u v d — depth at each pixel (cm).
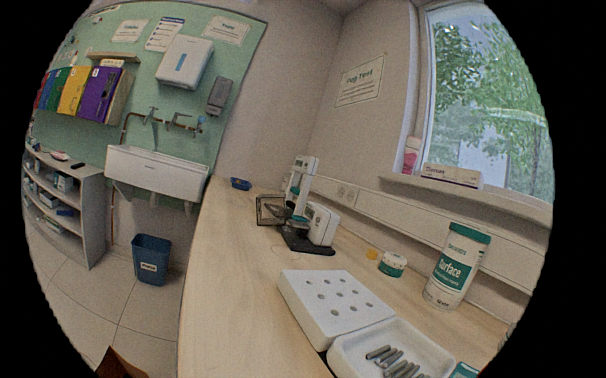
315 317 17.0
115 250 97.6
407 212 51.1
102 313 47.5
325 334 14.6
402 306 25.8
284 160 133.9
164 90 93.9
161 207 109.2
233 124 117.2
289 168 136.2
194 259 25.3
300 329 18.0
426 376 8.3
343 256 45.8
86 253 64.1
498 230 25.0
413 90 63.7
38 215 42.6
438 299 25.0
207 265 25.2
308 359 13.6
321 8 118.7
